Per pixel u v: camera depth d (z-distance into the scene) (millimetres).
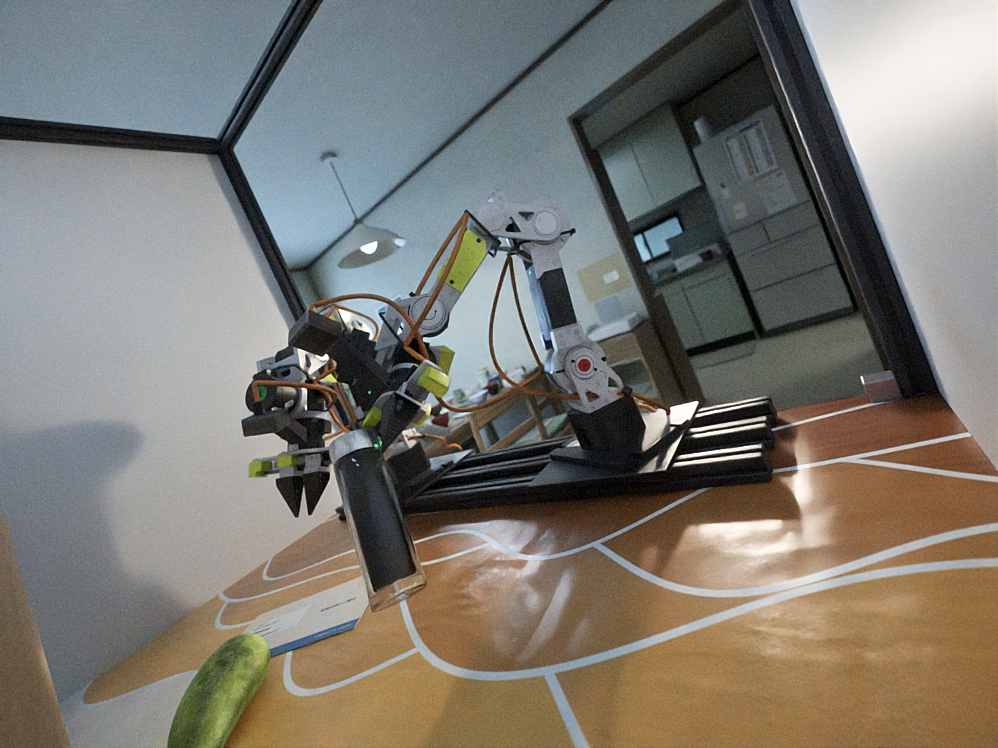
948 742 197
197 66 1568
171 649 678
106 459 780
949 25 142
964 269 223
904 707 216
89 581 721
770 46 458
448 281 553
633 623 340
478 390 3045
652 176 4277
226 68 1629
